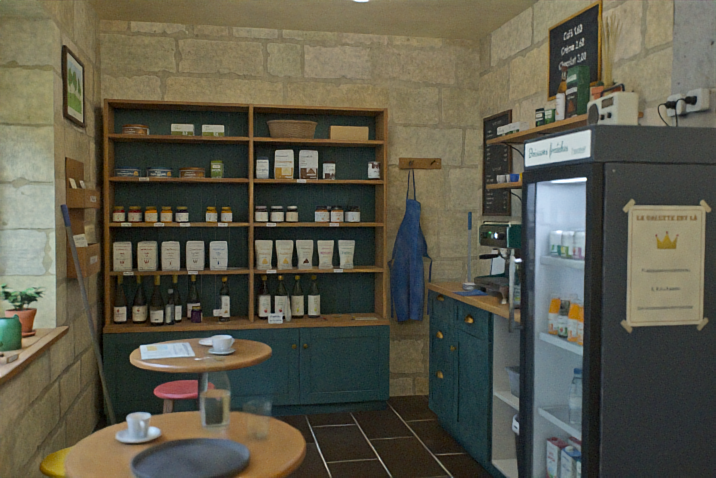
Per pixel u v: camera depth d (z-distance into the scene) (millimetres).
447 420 3923
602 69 3359
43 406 2998
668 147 2348
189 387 3379
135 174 4294
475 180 4970
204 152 4575
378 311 4726
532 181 2740
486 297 3515
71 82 3535
